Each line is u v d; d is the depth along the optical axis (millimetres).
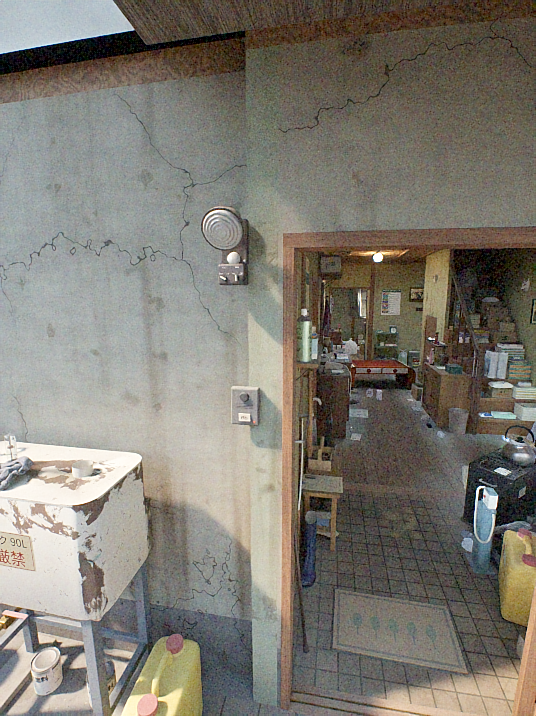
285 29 1009
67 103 1265
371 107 1004
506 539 1953
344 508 2801
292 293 1128
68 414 1489
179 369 1360
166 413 1402
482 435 4234
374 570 2160
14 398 1528
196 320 1314
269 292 1147
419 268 8045
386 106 996
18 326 1462
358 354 10055
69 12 1112
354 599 1939
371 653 1637
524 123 942
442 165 996
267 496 1272
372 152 1023
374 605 1899
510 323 4865
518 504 2405
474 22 923
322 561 2238
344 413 4114
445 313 5405
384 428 4482
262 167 1086
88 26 1108
